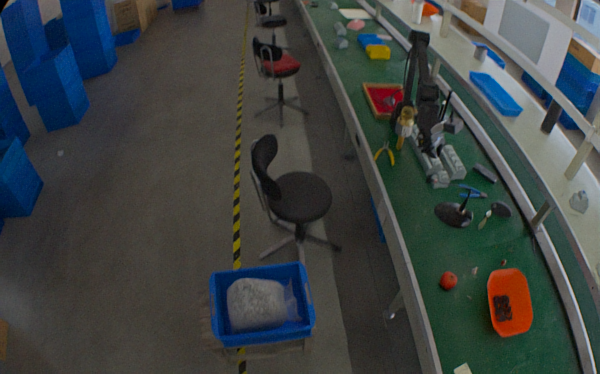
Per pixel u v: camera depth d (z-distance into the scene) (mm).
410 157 1499
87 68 3639
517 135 1122
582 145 852
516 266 1094
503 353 860
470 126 1685
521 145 1078
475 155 1533
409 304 1147
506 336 902
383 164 1461
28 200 2066
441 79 2052
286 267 1342
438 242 1183
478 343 900
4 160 1693
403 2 2377
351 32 2579
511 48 1167
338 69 2066
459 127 946
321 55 2489
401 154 1511
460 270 1098
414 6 1857
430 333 941
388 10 2158
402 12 2126
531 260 1107
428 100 1012
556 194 906
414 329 1094
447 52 1628
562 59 855
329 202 1642
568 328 870
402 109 1375
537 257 1114
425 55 1121
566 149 1095
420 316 999
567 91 2977
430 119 972
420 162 1478
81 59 3493
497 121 1195
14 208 1974
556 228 1214
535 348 847
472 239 1189
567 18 739
